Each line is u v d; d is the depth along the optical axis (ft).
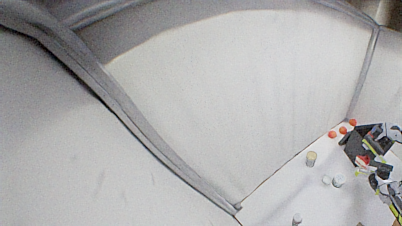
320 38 0.925
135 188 0.381
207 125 1.160
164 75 0.428
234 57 0.732
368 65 1.807
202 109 0.981
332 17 0.573
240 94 1.160
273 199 2.889
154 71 0.330
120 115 0.297
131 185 0.355
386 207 2.809
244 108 1.351
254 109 1.452
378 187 1.737
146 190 0.474
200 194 1.629
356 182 3.014
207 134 1.242
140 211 0.362
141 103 0.438
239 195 2.679
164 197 0.635
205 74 0.713
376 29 0.788
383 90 2.188
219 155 1.598
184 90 0.686
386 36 0.836
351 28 0.805
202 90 0.824
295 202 2.864
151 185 0.546
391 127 1.580
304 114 2.252
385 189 1.538
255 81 1.134
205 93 0.873
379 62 1.588
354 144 2.805
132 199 0.334
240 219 2.755
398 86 1.779
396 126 1.511
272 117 1.797
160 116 0.682
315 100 2.137
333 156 3.252
